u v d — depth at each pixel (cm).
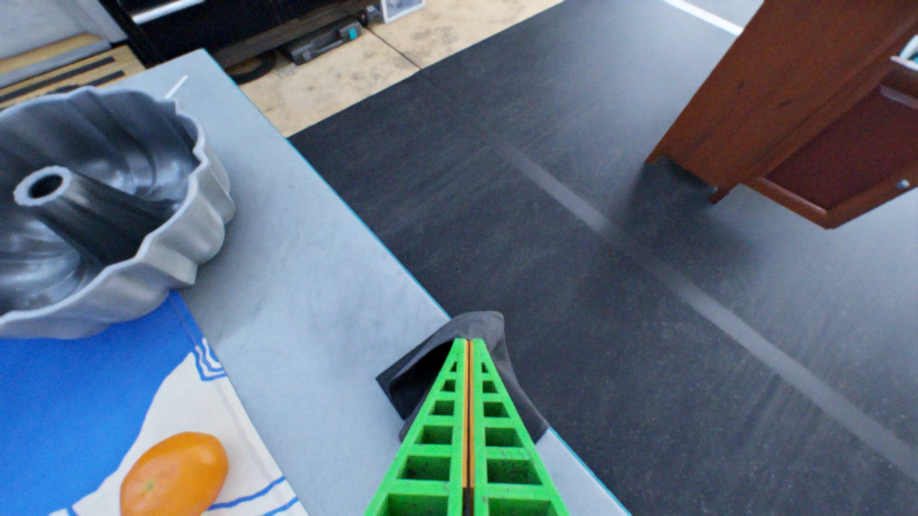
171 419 29.7
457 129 168.7
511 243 138.9
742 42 110.0
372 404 30.6
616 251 138.0
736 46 111.7
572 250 137.8
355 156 159.2
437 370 31.8
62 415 29.8
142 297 29.5
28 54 159.4
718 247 139.8
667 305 127.6
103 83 153.7
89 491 27.3
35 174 29.8
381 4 201.7
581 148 164.2
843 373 117.3
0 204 35.2
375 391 31.1
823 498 100.7
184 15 142.1
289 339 33.2
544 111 175.9
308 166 43.6
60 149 37.3
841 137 113.1
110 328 33.3
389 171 155.4
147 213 35.2
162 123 38.1
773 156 129.5
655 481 101.7
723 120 127.5
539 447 29.3
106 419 29.7
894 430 109.5
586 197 150.5
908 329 125.1
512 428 9.5
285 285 35.8
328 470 28.3
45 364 31.7
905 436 108.7
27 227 36.4
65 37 165.0
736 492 100.8
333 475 28.1
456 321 29.9
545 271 133.2
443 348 32.7
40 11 155.1
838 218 128.1
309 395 30.9
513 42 203.4
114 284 26.6
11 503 26.9
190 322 33.7
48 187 31.2
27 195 29.0
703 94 126.9
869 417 111.0
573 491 27.9
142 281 28.8
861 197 119.5
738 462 104.4
